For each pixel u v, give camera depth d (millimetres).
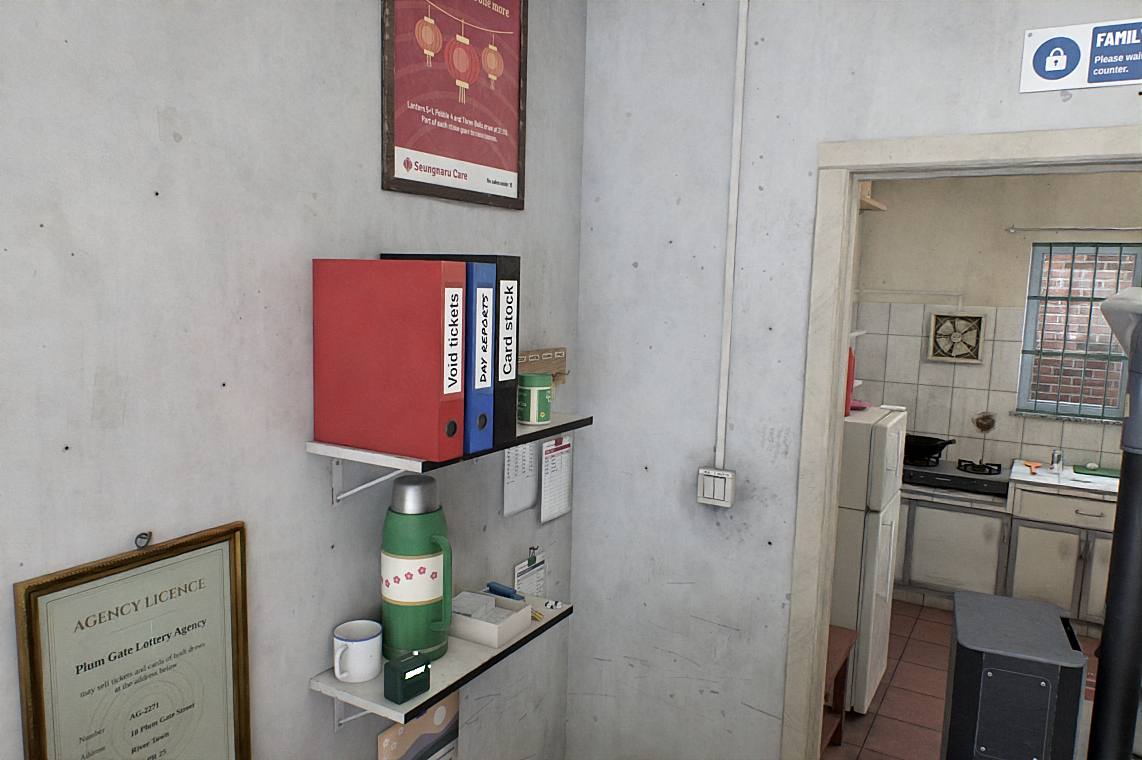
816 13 1832
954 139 1708
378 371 1352
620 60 2080
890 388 5263
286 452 1400
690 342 2060
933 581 4703
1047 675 1087
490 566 1961
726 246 1988
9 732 1054
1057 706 1088
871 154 1792
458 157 1712
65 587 1086
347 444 1403
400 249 1596
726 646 2092
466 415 1372
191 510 1252
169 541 1217
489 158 1803
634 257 2114
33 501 1053
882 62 1774
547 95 1990
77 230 1070
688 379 2072
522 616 1703
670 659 2176
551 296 2089
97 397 1112
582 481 2259
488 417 1410
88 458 1109
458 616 1667
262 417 1350
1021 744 1108
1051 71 1618
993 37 1665
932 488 4743
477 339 1362
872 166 1796
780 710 2036
